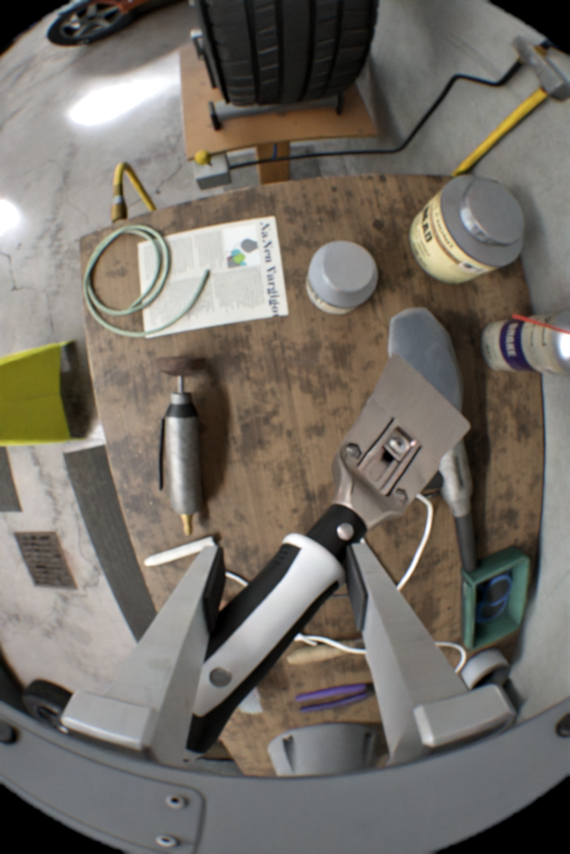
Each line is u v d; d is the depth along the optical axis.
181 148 1.188
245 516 0.461
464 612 0.462
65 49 1.014
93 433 1.349
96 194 1.214
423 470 0.179
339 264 0.333
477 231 0.287
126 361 0.436
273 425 0.445
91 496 1.372
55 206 1.217
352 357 0.433
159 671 0.065
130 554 1.404
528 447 0.445
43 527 1.414
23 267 1.255
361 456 0.173
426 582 0.474
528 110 0.237
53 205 1.216
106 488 1.367
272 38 0.229
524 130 0.284
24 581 1.466
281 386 0.439
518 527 0.462
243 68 0.284
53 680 1.584
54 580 1.450
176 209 0.409
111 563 1.415
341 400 0.440
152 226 0.412
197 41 0.389
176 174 1.206
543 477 0.463
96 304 0.422
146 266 0.419
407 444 0.189
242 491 0.457
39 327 1.292
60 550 1.423
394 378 0.213
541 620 0.439
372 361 0.433
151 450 0.451
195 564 0.117
